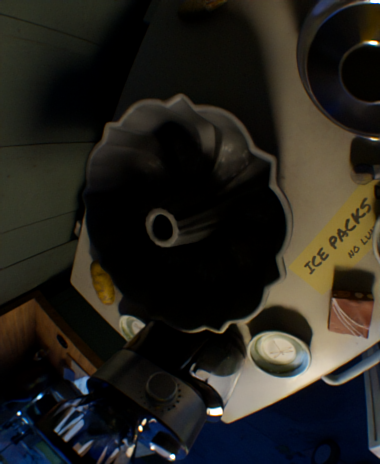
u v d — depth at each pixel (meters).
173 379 0.259
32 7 0.211
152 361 0.293
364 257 0.250
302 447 1.531
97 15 0.286
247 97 0.255
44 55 0.272
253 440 1.763
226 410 0.457
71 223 0.594
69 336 0.573
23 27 0.220
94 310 0.685
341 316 0.263
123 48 0.369
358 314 0.252
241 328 0.366
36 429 0.194
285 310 0.321
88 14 0.274
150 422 0.236
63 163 0.448
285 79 0.229
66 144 0.421
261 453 1.787
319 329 0.305
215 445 2.069
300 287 0.300
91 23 0.289
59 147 0.412
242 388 0.411
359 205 0.237
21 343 0.667
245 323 0.359
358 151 0.220
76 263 0.526
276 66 0.228
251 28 0.223
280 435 1.590
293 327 0.323
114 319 0.526
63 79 0.325
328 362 0.313
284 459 1.681
